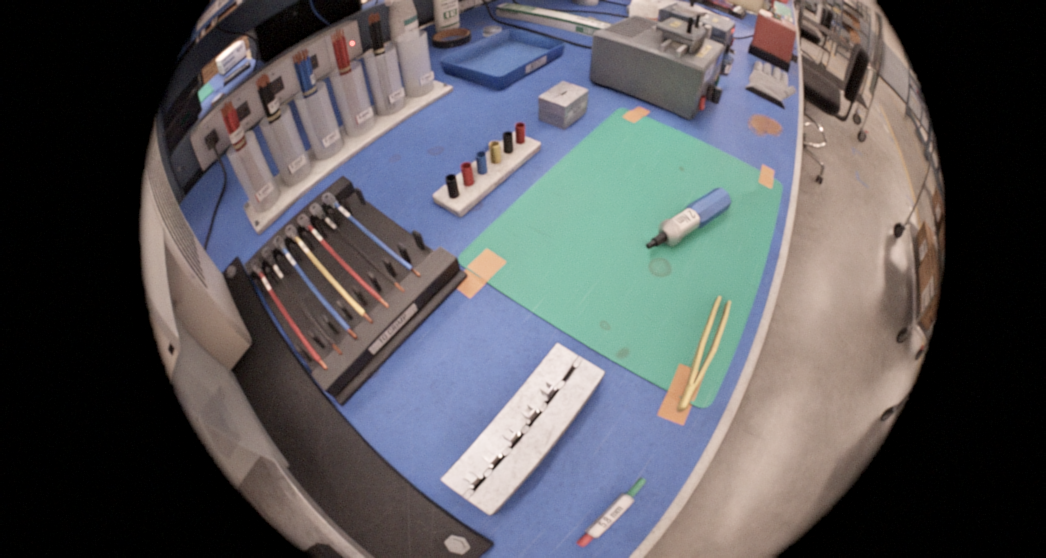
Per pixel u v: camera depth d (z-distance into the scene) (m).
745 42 0.889
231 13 0.407
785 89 0.677
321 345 0.293
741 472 0.881
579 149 0.492
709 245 0.391
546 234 0.398
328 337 0.284
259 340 0.286
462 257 0.378
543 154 0.487
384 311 0.310
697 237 0.398
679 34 0.496
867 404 0.906
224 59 0.753
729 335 0.319
